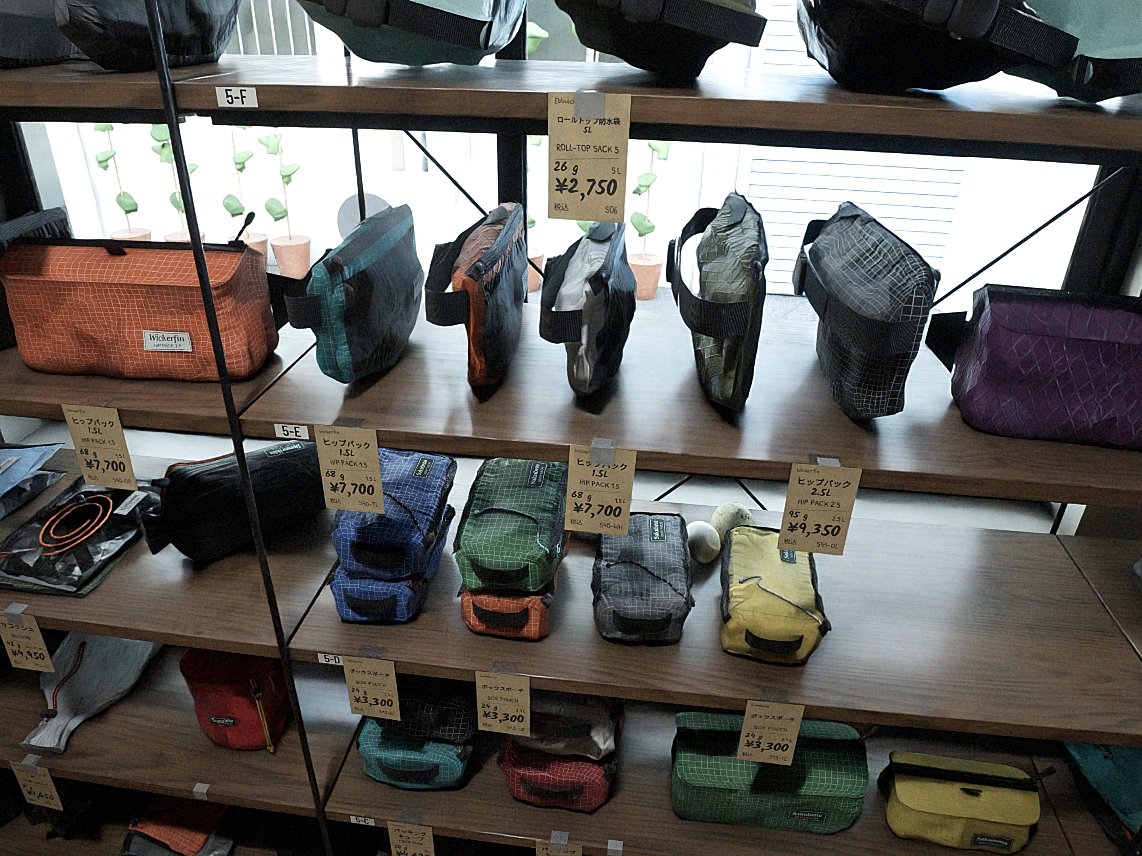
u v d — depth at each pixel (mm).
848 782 879
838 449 641
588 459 642
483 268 638
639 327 874
